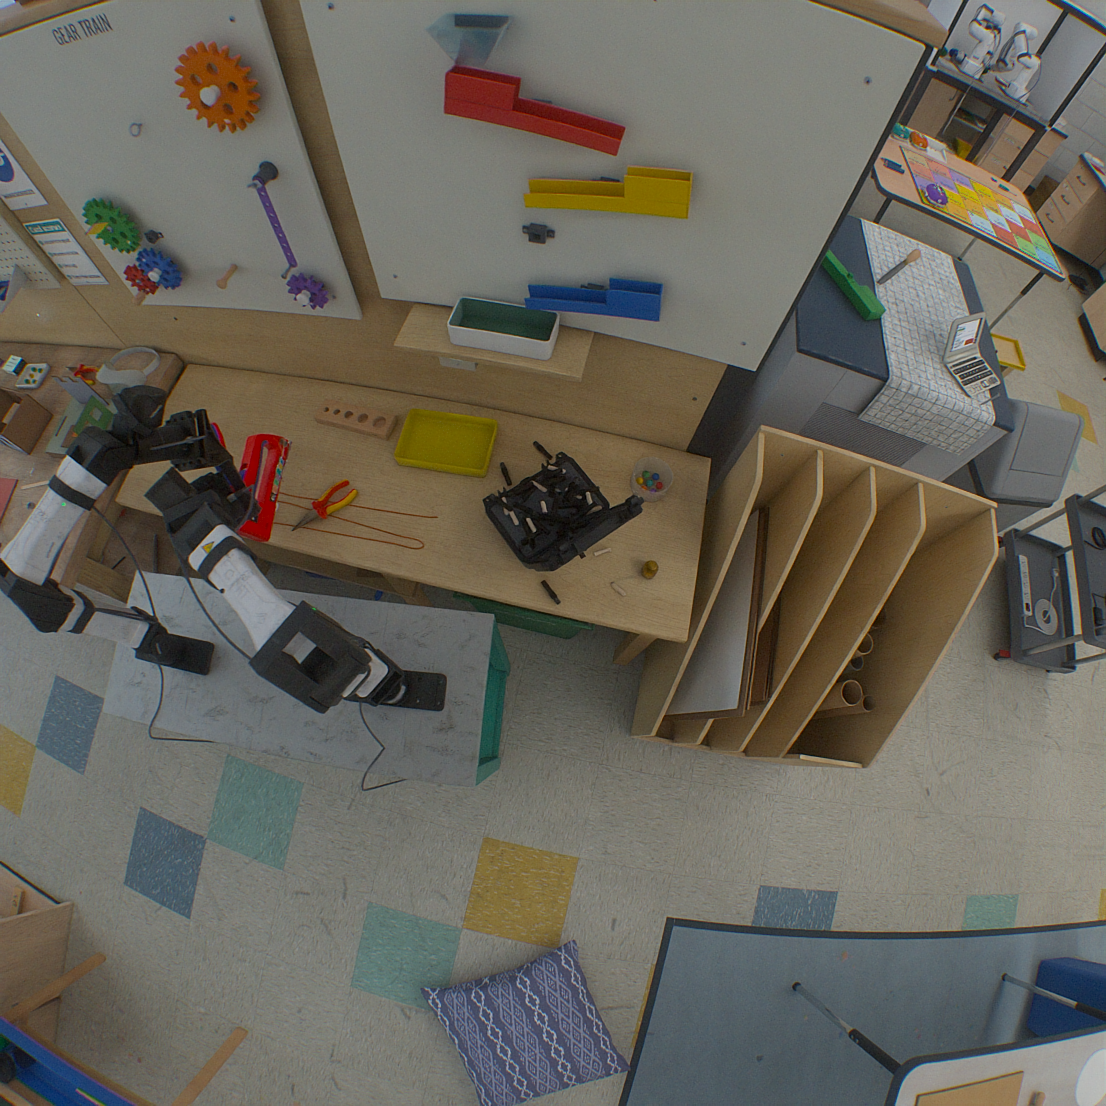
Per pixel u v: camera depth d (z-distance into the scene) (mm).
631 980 1365
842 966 1384
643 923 1428
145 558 1456
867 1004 1334
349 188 611
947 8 1725
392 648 971
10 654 1529
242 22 375
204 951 1284
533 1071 1136
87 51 373
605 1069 1182
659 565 1038
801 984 1364
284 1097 1139
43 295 913
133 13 341
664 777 1581
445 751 917
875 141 412
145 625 793
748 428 1210
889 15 302
